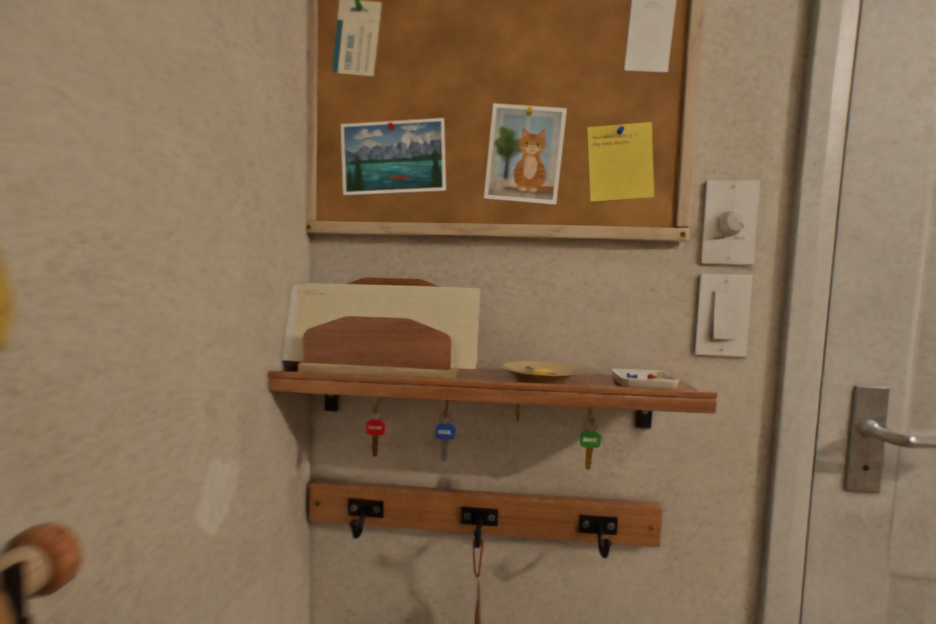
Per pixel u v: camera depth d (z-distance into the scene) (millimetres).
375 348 598
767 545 669
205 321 458
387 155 672
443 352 590
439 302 621
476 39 647
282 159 605
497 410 701
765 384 661
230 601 521
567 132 646
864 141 625
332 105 674
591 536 682
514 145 654
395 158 671
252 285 544
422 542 730
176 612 432
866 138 624
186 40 416
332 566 747
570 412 691
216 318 476
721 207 642
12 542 213
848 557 671
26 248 283
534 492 706
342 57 667
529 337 688
